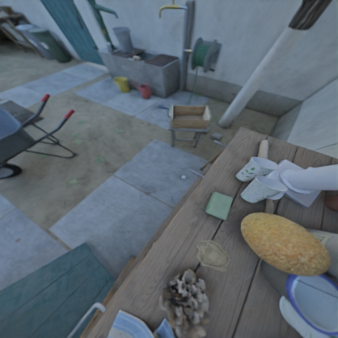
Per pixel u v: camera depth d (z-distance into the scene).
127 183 1.162
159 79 1.590
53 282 0.592
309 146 0.776
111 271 0.832
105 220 0.995
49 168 1.240
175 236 0.308
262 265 0.274
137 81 1.822
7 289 0.472
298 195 0.347
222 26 1.128
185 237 0.307
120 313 0.238
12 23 2.324
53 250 0.890
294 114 1.319
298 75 1.190
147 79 1.690
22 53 2.746
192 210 0.340
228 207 0.315
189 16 1.131
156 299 0.250
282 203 0.352
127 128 1.544
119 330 0.227
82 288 0.635
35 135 1.472
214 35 1.212
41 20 2.083
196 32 1.256
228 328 0.231
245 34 1.106
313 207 0.347
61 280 0.607
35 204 1.057
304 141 0.854
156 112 1.705
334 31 0.884
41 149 1.364
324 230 0.317
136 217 1.008
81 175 1.202
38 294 0.515
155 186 1.148
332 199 0.337
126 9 1.360
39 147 1.378
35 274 0.564
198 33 1.256
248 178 0.340
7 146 0.838
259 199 0.301
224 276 0.269
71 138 1.452
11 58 2.613
